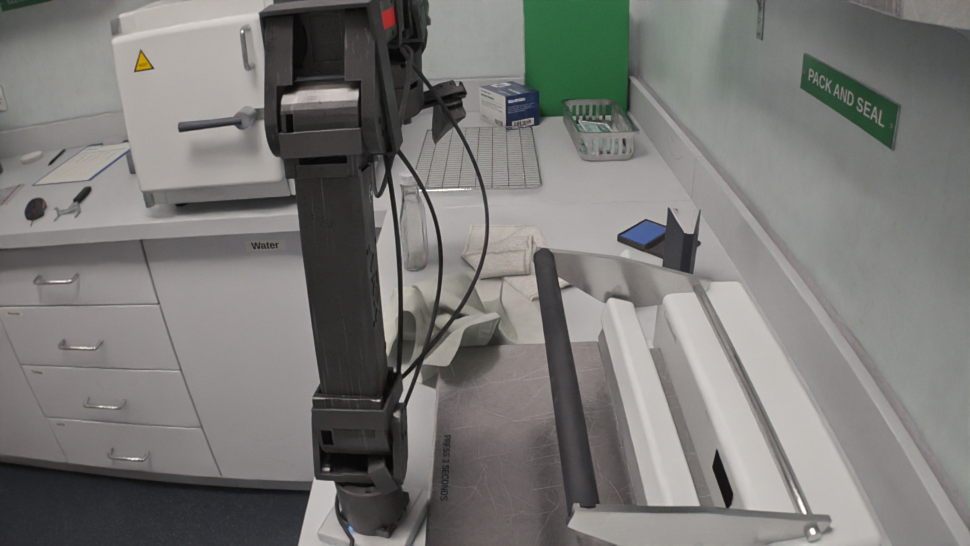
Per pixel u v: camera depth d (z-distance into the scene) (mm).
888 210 620
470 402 708
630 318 696
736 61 1040
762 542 431
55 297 1400
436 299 691
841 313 736
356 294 513
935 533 470
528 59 1677
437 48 1751
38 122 1783
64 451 1666
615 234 1143
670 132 1387
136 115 1125
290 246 1350
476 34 1734
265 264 1369
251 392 1540
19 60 1676
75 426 1612
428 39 1737
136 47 1061
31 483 1724
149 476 1787
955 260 503
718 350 641
